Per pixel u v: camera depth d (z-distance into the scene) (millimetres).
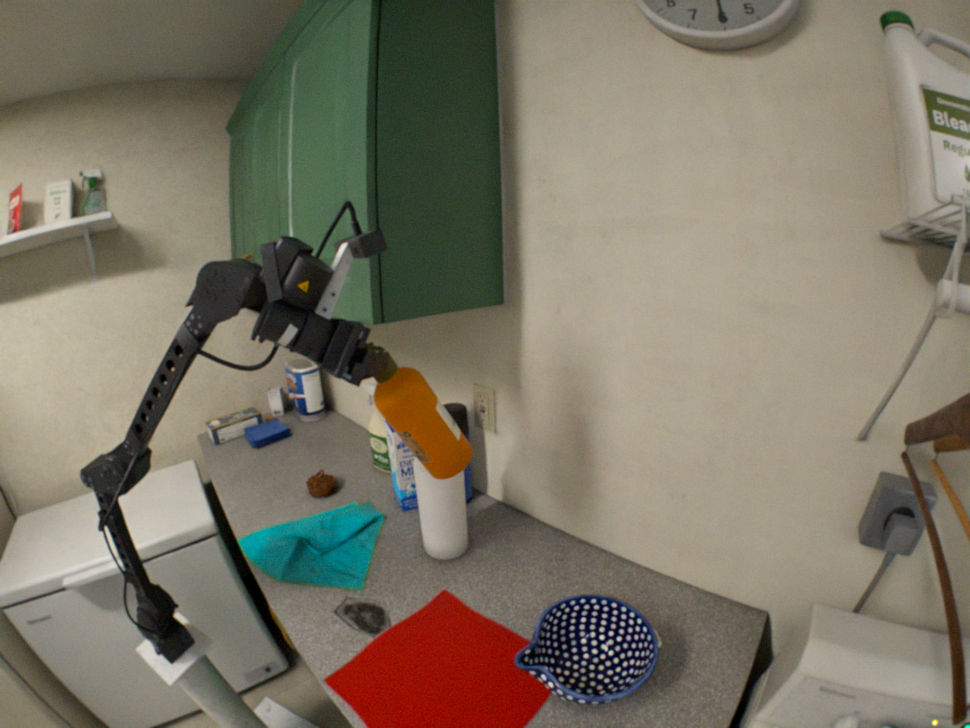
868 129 279
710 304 540
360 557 778
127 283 1045
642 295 619
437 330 1019
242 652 1017
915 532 271
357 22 471
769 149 403
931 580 279
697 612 574
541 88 631
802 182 384
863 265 350
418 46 526
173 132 1014
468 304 746
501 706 445
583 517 817
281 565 711
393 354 1197
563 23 547
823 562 447
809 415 454
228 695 653
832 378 419
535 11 573
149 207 1040
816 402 443
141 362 1144
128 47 588
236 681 990
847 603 407
